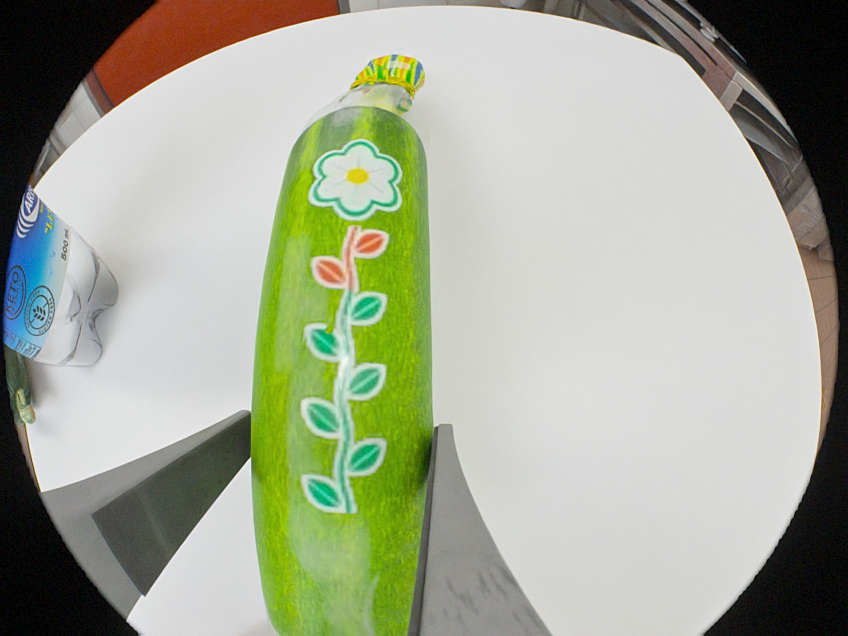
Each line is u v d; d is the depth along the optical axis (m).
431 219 0.148
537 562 0.113
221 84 0.180
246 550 0.112
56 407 0.122
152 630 0.086
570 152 0.160
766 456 0.117
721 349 0.134
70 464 0.113
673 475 0.120
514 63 0.181
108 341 0.133
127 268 0.144
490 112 0.166
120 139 0.174
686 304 0.140
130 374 0.129
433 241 0.145
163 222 0.150
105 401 0.125
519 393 0.130
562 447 0.125
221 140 0.164
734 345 0.135
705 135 0.176
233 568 0.109
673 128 0.173
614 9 0.661
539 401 0.129
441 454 0.075
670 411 0.127
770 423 0.122
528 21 0.202
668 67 0.202
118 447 0.120
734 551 0.103
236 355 0.133
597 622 0.102
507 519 0.118
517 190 0.153
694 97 0.191
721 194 0.160
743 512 0.110
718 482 0.117
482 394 0.130
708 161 0.168
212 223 0.149
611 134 0.166
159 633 0.087
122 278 0.142
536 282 0.141
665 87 0.189
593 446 0.124
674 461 0.121
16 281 0.054
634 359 0.133
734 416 0.125
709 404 0.127
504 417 0.128
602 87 0.179
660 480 0.119
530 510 0.119
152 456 0.059
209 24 0.634
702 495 0.116
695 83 0.201
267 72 0.180
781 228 0.159
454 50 0.184
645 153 0.164
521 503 0.119
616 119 0.170
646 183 0.158
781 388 0.127
